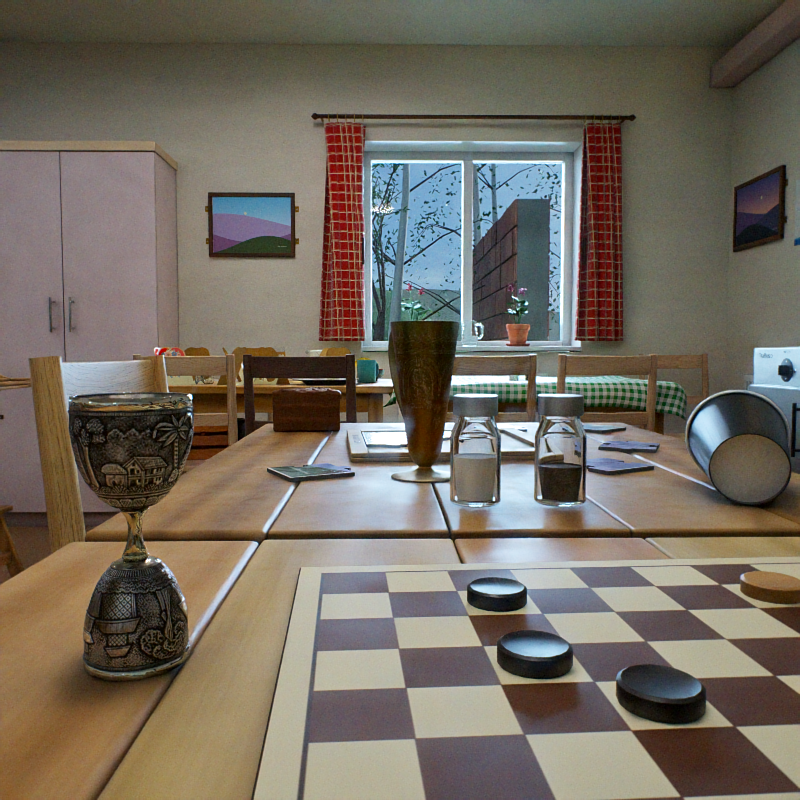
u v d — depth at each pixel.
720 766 0.208
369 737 0.224
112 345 3.508
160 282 3.559
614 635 0.305
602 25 3.599
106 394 0.299
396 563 0.424
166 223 3.659
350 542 0.471
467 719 0.235
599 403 2.731
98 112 3.812
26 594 0.370
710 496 0.621
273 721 0.234
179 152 3.831
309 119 3.832
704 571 0.394
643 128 3.864
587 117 3.772
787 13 3.110
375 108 3.835
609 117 3.773
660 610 0.334
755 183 3.606
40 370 0.698
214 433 2.946
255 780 0.202
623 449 0.898
